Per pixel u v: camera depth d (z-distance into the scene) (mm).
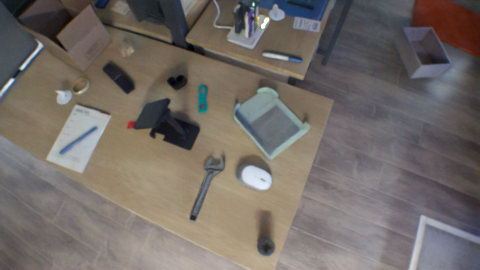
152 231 1385
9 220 1413
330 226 1369
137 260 1327
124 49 897
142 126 695
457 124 1578
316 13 926
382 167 1486
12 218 1418
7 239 1367
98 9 1022
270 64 840
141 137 796
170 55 918
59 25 923
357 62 1785
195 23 923
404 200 1406
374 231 1349
